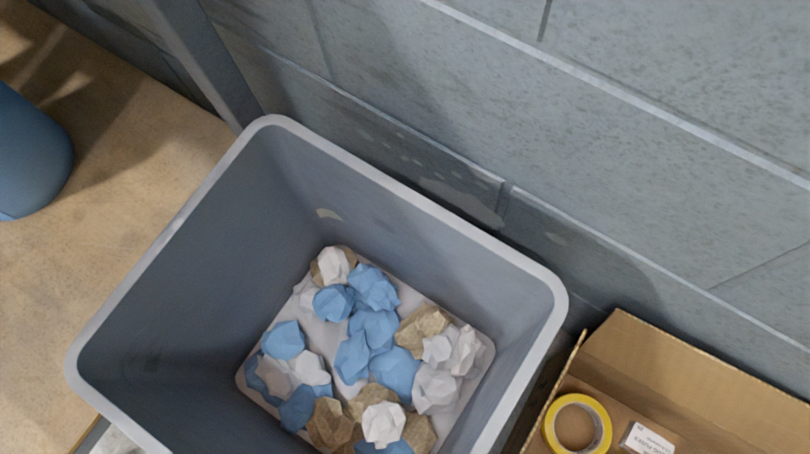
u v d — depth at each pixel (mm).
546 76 400
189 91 1109
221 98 644
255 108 710
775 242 408
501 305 629
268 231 682
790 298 462
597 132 421
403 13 438
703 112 341
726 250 455
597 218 541
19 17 1018
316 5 516
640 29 315
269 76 748
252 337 801
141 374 586
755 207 387
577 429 922
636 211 486
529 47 389
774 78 291
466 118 524
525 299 559
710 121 344
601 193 495
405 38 467
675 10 291
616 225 530
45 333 821
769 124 319
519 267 492
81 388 485
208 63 592
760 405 638
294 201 700
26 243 870
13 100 795
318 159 575
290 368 777
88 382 489
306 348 824
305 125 840
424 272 711
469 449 461
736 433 704
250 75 791
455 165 634
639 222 499
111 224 870
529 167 533
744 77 302
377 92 590
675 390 704
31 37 1001
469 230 506
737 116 328
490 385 611
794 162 332
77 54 981
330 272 803
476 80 458
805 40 263
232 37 704
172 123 921
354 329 800
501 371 588
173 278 562
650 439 881
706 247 469
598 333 701
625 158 429
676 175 409
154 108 933
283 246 738
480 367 780
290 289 830
